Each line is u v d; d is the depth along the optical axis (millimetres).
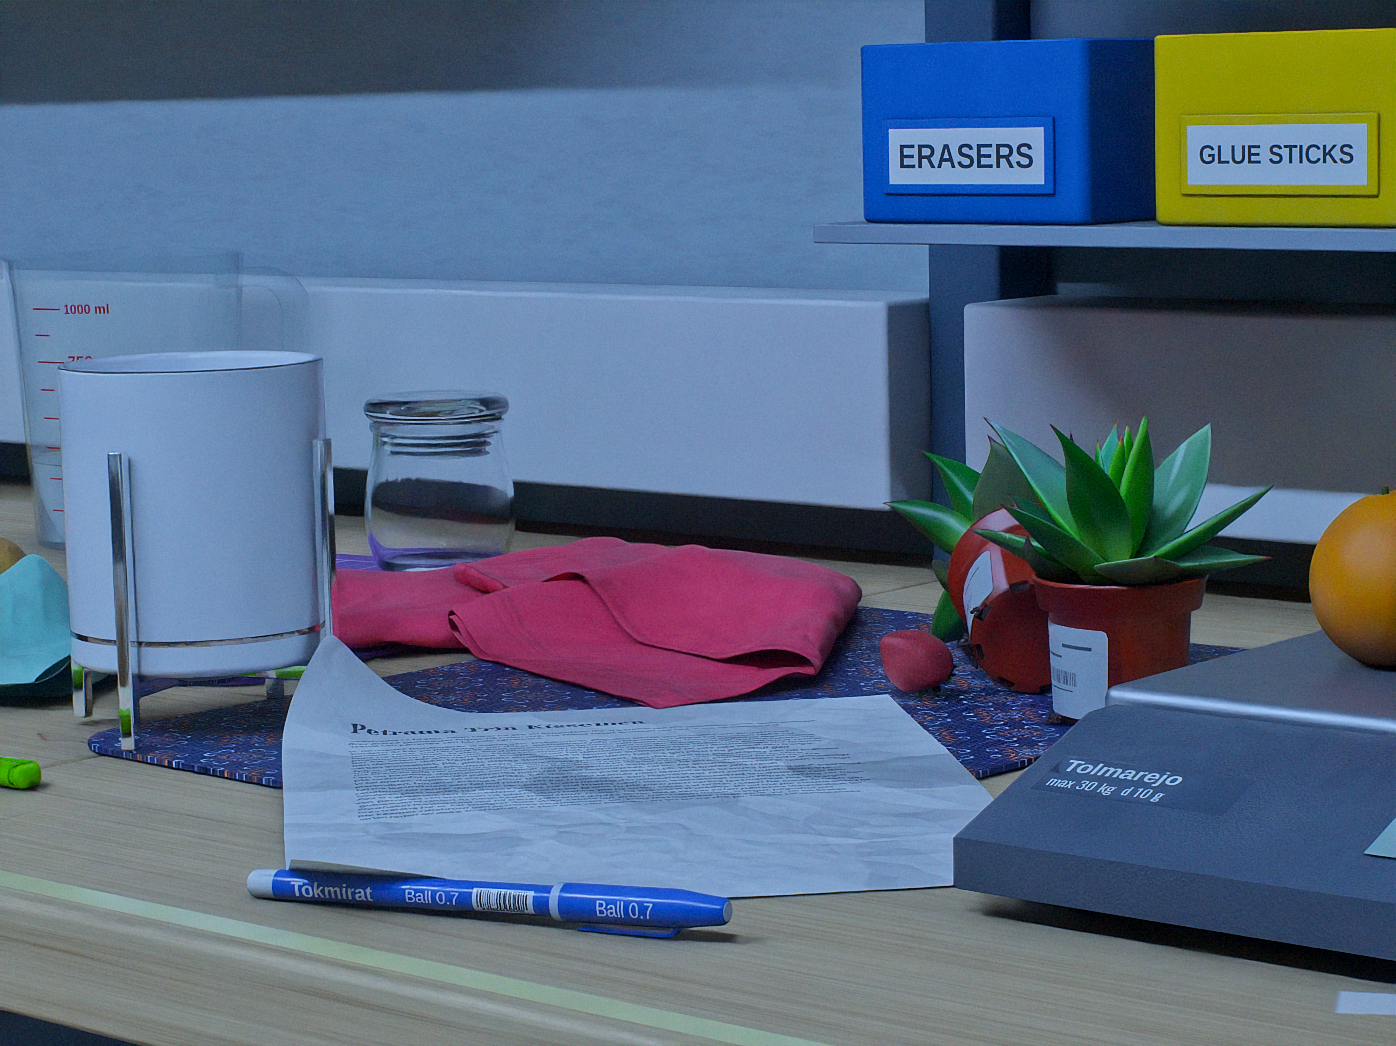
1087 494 1109
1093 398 1432
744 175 1645
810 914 899
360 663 1165
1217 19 1435
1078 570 1129
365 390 1721
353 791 1056
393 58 1793
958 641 1193
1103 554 1130
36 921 930
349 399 1730
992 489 1226
